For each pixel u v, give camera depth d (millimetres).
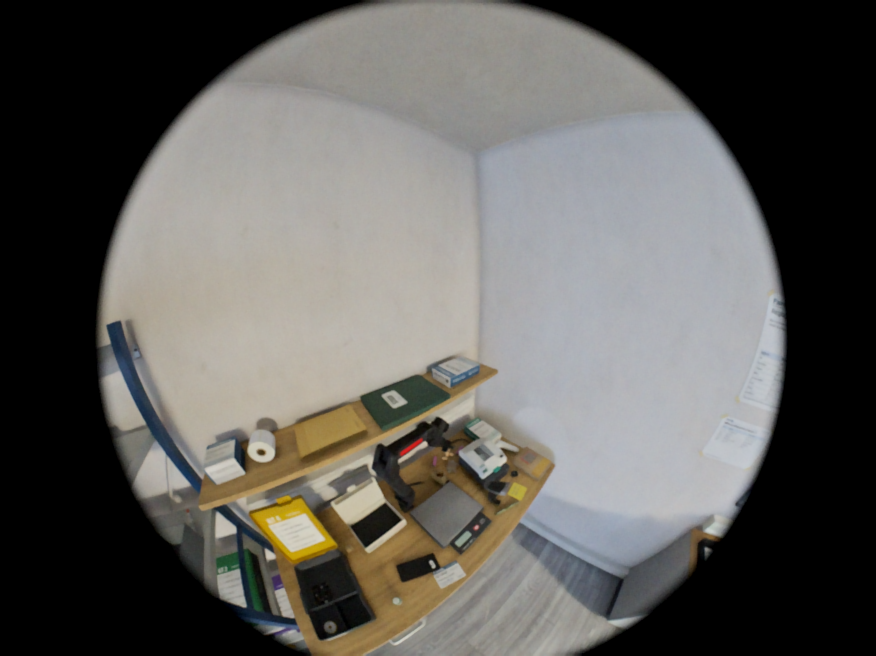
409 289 815
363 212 600
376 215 635
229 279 372
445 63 283
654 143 288
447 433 1245
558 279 783
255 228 386
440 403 745
